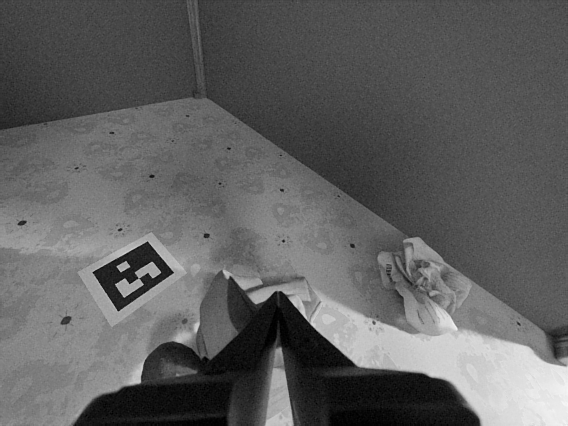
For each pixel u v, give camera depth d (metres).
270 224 0.400
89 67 0.474
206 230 0.366
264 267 0.341
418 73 0.309
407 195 0.403
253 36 0.468
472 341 0.322
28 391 0.210
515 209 0.307
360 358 0.280
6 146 0.409
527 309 0.357
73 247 0.308
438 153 0.339
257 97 0.545
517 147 0.277
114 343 0.245
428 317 0.299
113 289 0.281
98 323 0.255
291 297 0.111
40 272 0.279
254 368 0.061
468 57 0.269
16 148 0.410
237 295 0.143
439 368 0.290
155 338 0.255
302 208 0.443
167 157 0.471
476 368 0.298
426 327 0.306
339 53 0.367
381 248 0.410
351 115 0.404
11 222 0.315
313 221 0.424
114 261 0.305
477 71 0.269
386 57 0.326
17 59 0.399
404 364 0.285
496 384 0.289
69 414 0.205
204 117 0.612
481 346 0.320
